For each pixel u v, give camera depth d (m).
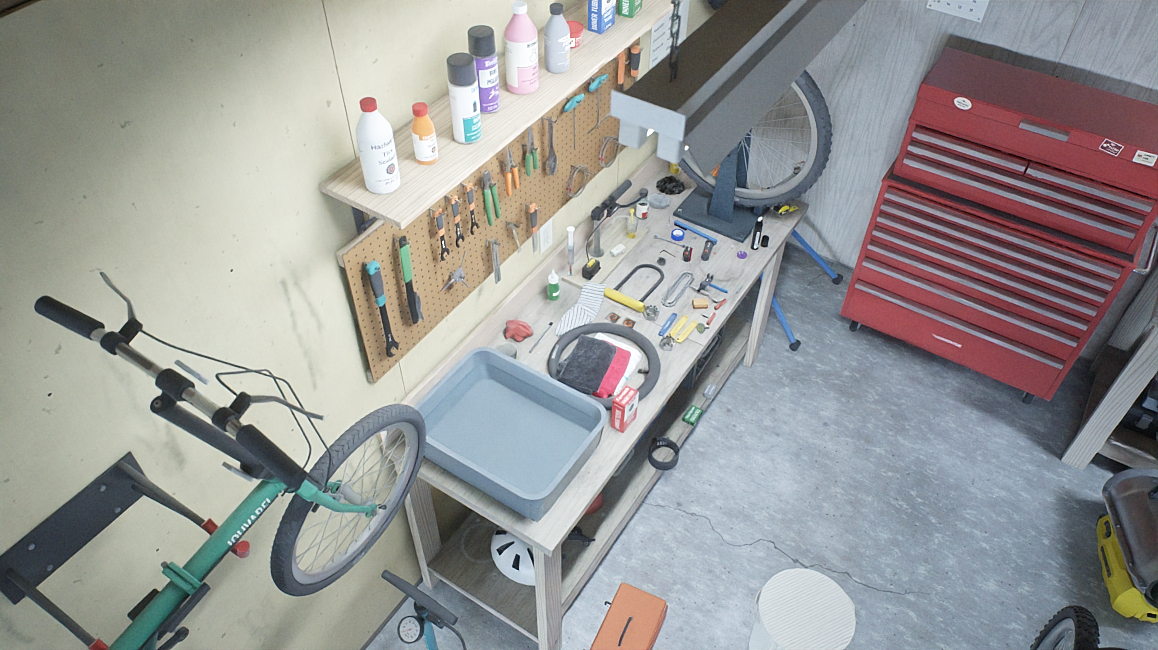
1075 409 3.836
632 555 3.329
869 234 3.695
